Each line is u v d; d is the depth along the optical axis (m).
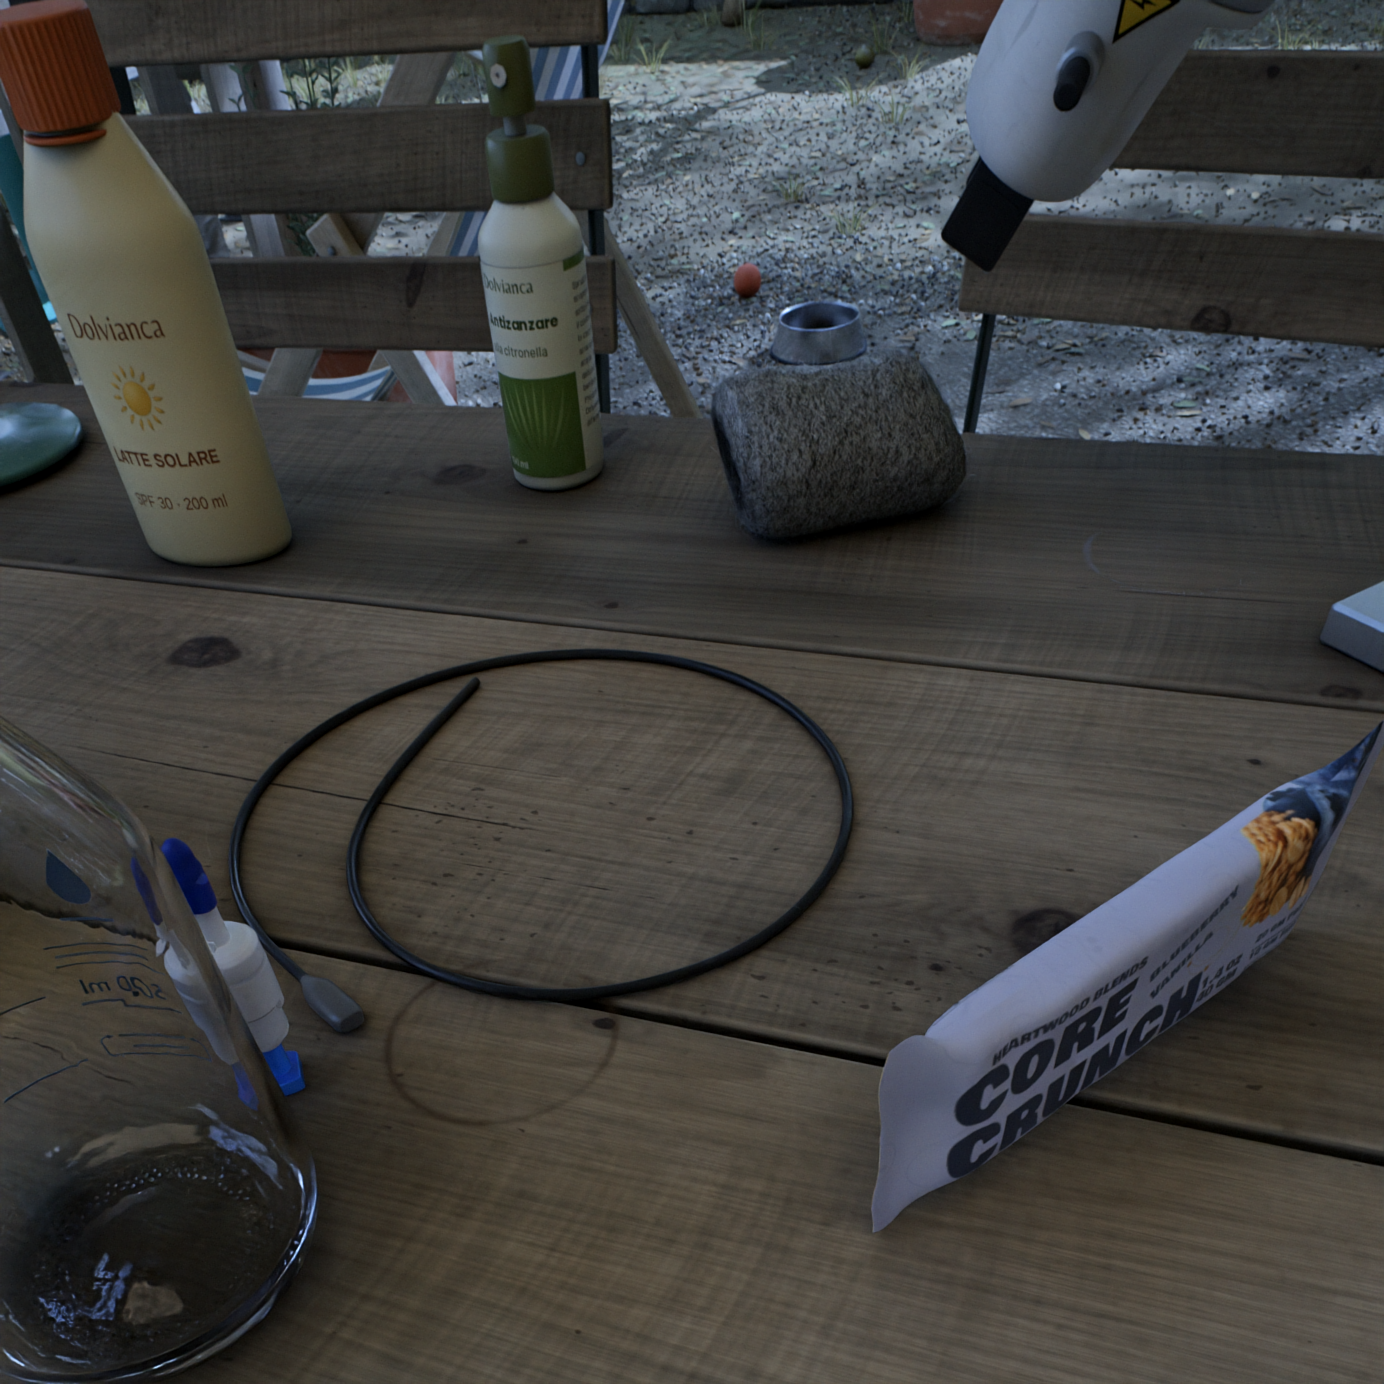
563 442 0.498
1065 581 0.435
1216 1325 0.249
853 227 2.983
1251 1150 0.276
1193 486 0.470
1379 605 0.383
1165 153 0.807
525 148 0.428
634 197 3.321
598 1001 0.326
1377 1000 0.300
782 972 0.324
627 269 1.636
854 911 0.337
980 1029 0.233
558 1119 0.299
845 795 0.364
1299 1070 0.289
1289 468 0.472
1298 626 0.404
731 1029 0.316
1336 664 0.389
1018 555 0.449
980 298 0.905
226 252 2.006
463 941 0.343
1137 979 0.252
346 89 4.424
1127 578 0.433
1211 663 0.396
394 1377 0.258
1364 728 0.368
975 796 0.363
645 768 0.387
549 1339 0.261
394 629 0.455
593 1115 0.299
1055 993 0.238
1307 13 3.922
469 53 2.584
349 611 0.466
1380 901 0.321
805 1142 0.288
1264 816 0.263
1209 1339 0.248
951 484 0.458
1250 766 0.361
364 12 0.832
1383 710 0.376
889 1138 0.244
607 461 0.529
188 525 0.483
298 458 0.560
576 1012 0.321
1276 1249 0.259
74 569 0.511
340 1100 0.309
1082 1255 0.262
